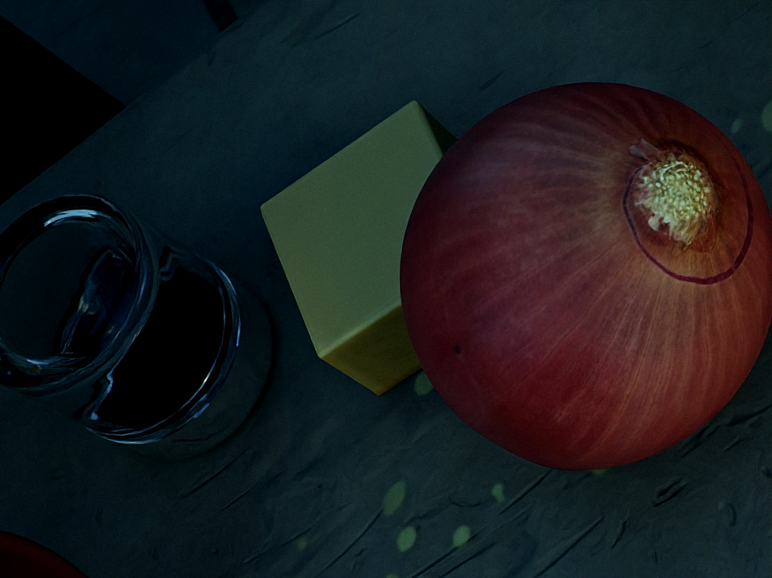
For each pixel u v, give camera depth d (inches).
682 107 13.84
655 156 12.91
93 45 51.86
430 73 17.72
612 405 13.39
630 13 16.99
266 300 17.64
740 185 13.52
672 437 13.99
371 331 15.92
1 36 45.06
